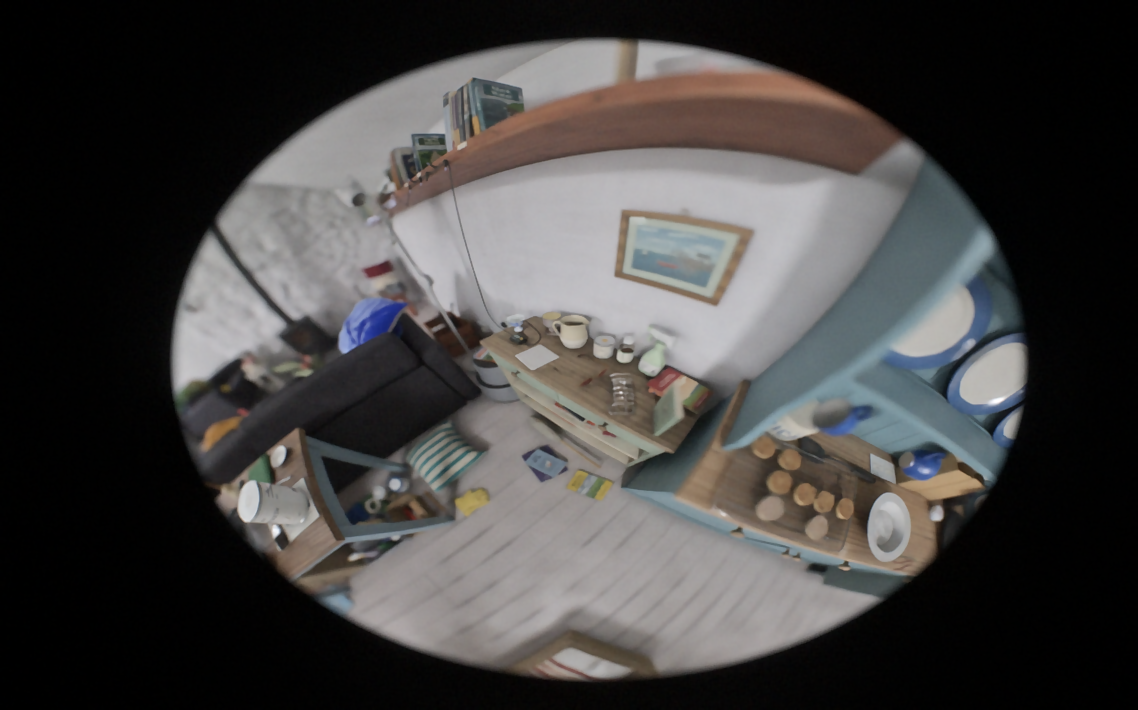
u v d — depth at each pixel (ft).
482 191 1.854
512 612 1.155
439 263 4.335
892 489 0.761
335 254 4.413
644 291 1.905
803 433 1.168
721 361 1.959
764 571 1.635
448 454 3.148
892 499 0.621
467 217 2.412
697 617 1.066
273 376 3.476
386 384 2.573
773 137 0.344
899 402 0.521
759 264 1.142
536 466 3.413
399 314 2.873
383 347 2.302
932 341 0.520
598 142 0.778
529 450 3.753
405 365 2.740
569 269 2.216
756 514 0.912
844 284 0.854
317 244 3.566
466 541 2.164
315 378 1.649
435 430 3.513
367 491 2.419
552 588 1.654
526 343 2.706
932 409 0.460
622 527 2.653
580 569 1.992
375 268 5.461
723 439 1.391
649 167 0.962
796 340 1.337
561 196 1.498
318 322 5.206
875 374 0.669
